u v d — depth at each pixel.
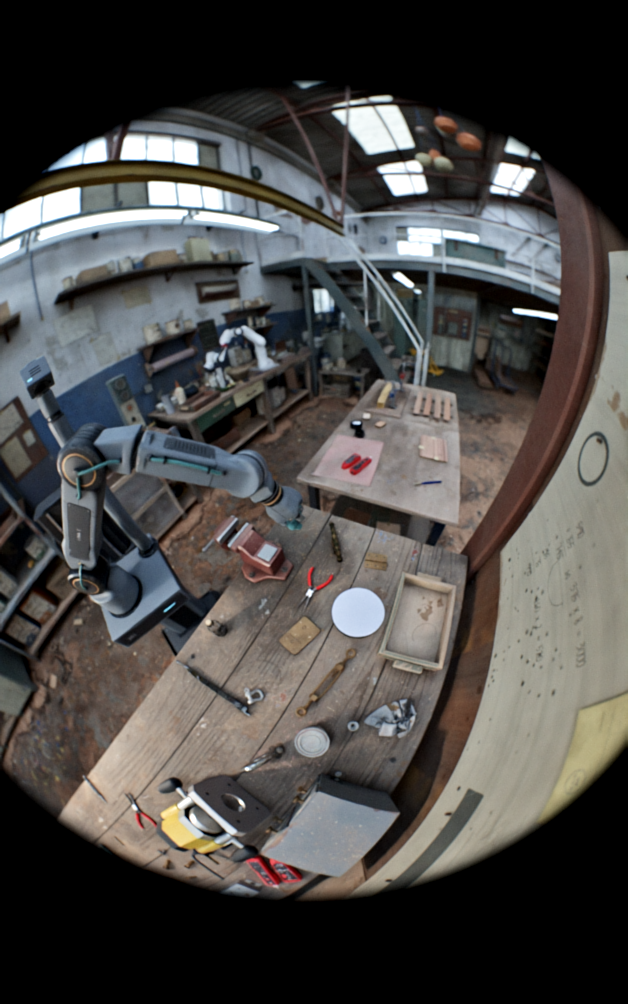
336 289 2.590
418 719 0.395
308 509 0.978
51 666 0.982
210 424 2.156
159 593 0.622
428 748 0.332
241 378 2.503
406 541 0.814
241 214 1.480
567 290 0.166
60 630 1.265
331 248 4.038
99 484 0.330
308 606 0.686
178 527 2.104
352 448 1.367
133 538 0.673
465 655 0.481
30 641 0.963
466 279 2.315
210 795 0.208
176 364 2.330
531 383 4.770
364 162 1.850
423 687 0.458
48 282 0.707
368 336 2.894
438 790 0.169
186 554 1.885
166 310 1.916
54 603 1.293
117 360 1.704
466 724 0.278
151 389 2.146
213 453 0.424
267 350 3.625
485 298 4.330
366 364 4.030
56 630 1.255
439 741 0.316
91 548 0.415
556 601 0.215
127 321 1.607
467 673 0.415
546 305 1.918
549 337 3.882
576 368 0.216
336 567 0.775
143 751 0.322
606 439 0.159
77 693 0.889
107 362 1.617
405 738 0.363
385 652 0.515
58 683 0.890
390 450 1.322
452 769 0.196
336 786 0.259
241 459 0.433
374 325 3.345
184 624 1.134
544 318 3.727
